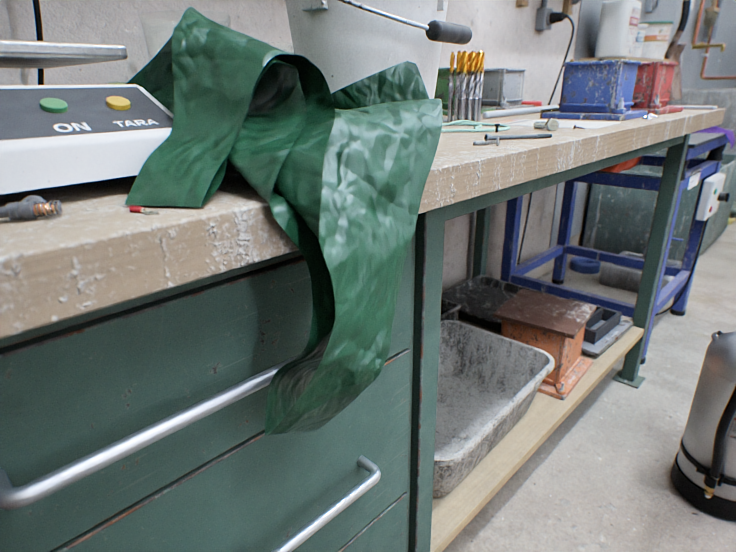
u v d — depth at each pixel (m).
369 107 0.441
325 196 0.358
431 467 0.722
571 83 1.010
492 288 1.827
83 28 0.834
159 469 0.389
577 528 1.076
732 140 1.676
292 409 0.357
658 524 1.081
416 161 0.415
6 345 0.294
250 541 0.485
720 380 1.022
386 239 0.387
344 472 0.569
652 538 1.049
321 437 0.524
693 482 1.113
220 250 0.312
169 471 0.397
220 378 0.410
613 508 1.124
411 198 0.414
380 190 0.396
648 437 1.346
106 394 0.343
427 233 0.570
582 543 1.041
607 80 0.964
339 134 0.386
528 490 1.179
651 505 1.130
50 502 0.334
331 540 0.584
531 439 1.055
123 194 0.366
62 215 0.307
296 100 0.375
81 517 0.353
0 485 0.291
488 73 1.364
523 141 0.646
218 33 0.374
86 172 0.337
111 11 0.857
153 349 0.360
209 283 0.383
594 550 1.025
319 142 0.341
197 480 0.419
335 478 0.560
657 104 1.079
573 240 2.685
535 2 1.822
